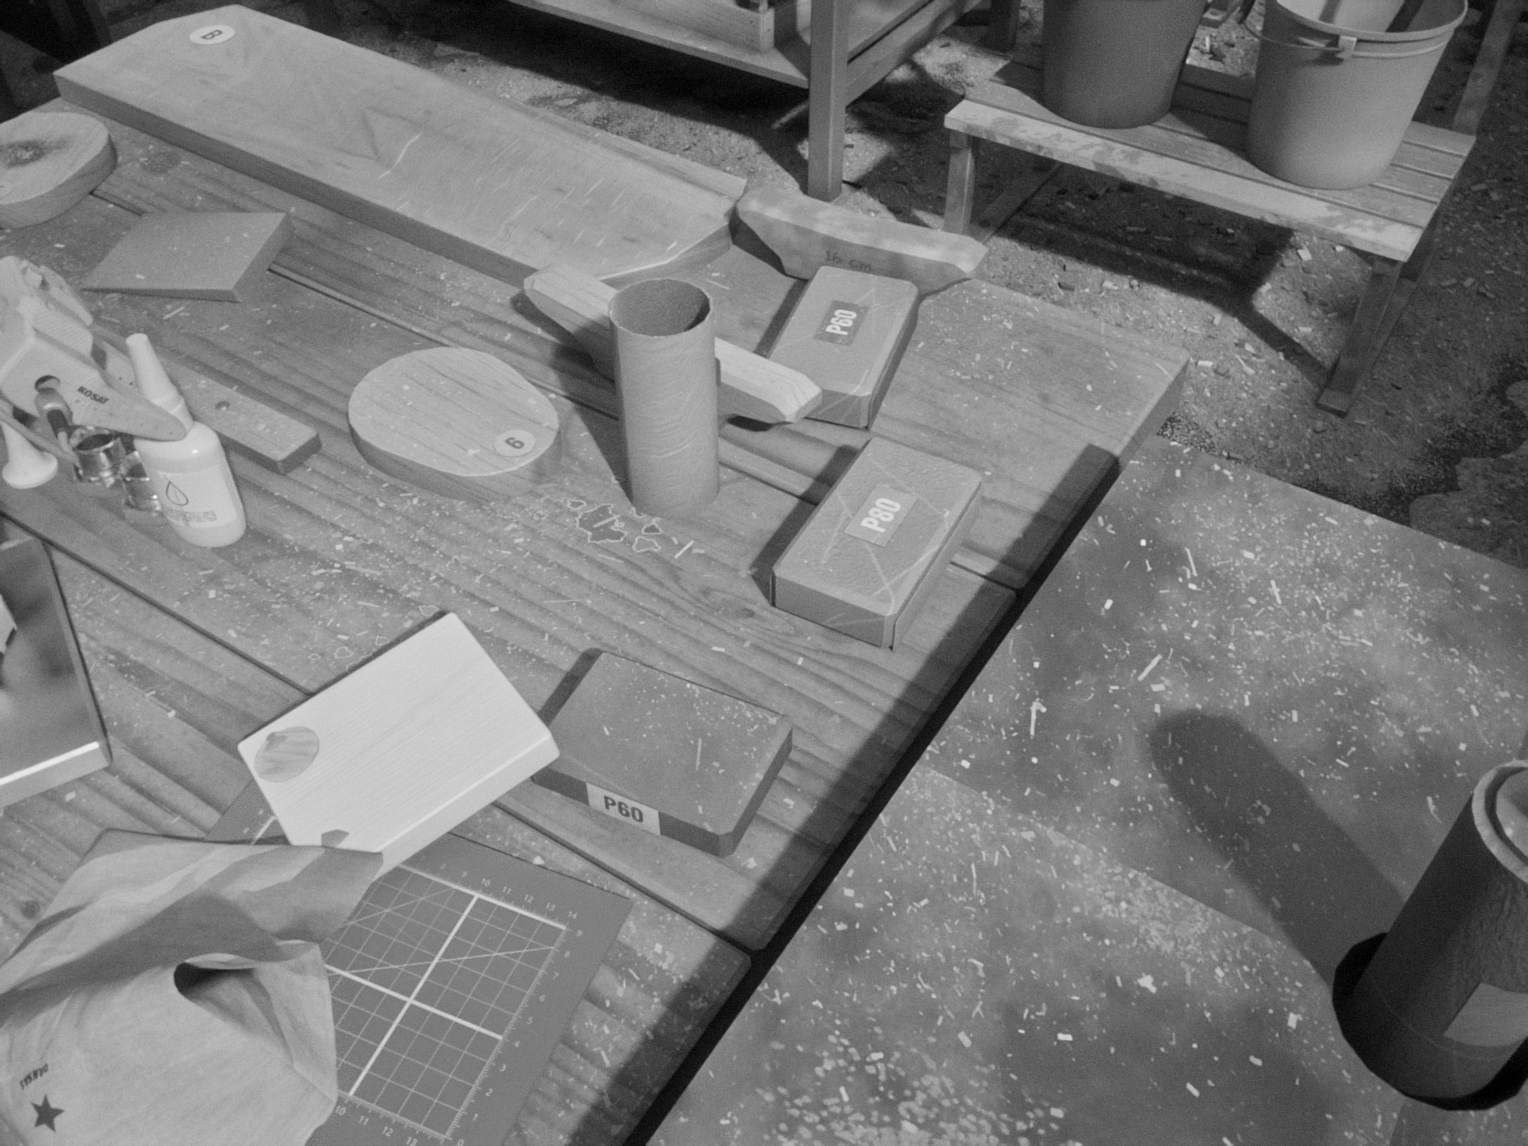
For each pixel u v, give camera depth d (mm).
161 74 1042
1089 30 2071
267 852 558
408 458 733
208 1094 465
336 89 1025
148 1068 455
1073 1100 466
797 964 502
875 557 664
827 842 586
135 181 974
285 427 759
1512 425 2134
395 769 578
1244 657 606
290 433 755
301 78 1037
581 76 2966
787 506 735
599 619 677
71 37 2602
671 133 2773
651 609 682
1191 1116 462
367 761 584
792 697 642
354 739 593
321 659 659
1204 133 2170
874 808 616
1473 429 2127
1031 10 3198
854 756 618
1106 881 526
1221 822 545
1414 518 1986
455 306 866
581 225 891
